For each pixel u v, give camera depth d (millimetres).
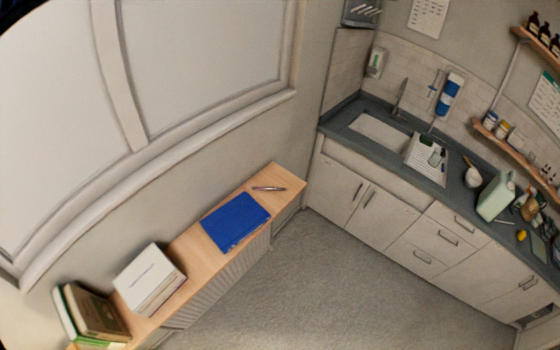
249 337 1055
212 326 1068
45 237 226
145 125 424
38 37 100
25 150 161
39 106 168
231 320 1123
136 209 452
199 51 448
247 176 858
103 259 390
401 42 1105
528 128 735
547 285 446
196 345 943
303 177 1485
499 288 816
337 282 1395
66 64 190
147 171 444
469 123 1072
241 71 606
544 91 529
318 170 1431
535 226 732
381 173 1137
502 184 661
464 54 872
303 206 1794
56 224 258
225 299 1224
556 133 544
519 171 896
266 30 582
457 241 964
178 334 968
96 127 315
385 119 1362
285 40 652
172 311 467
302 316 1199
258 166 891
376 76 1350
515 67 646
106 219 373
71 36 168
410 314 1190
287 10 573
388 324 1148
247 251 1065
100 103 301
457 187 949
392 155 1068
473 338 901
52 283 221
